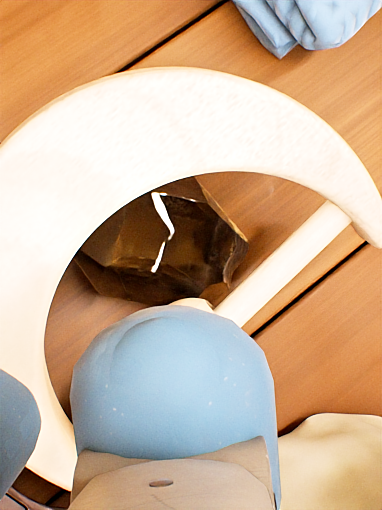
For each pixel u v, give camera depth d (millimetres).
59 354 241
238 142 206
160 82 199
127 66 255
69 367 242
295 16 242
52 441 219
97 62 249
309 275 264
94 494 77
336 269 268
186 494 72
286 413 260
